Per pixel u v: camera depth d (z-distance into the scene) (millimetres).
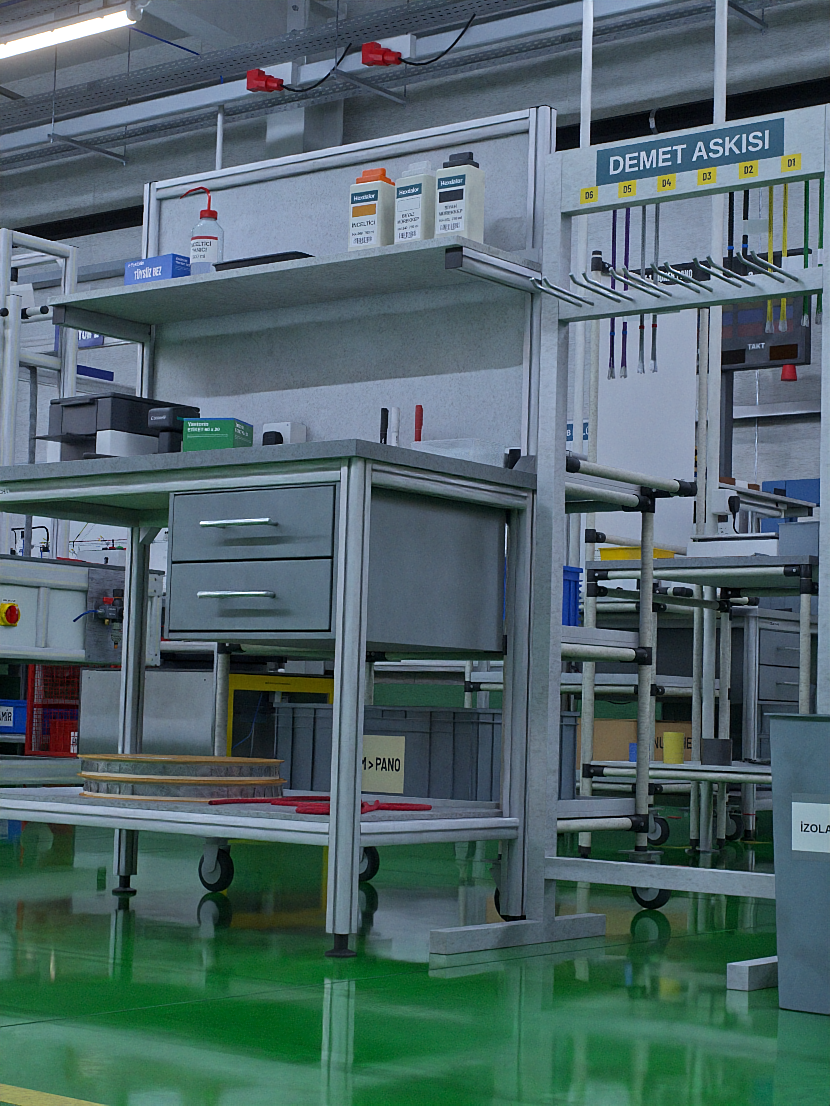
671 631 7672
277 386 4428
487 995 3060
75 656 6745
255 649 4628
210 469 3765
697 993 3154
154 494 3894
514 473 3900
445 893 4795
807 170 3586
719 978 3348
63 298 4442
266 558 3666
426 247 3821
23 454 14198
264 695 9568
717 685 7367
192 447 4103
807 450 10435
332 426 4320
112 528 9156
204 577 3755
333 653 4988
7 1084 2232
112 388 10471
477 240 3911
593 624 6066
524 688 3930
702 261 9961
